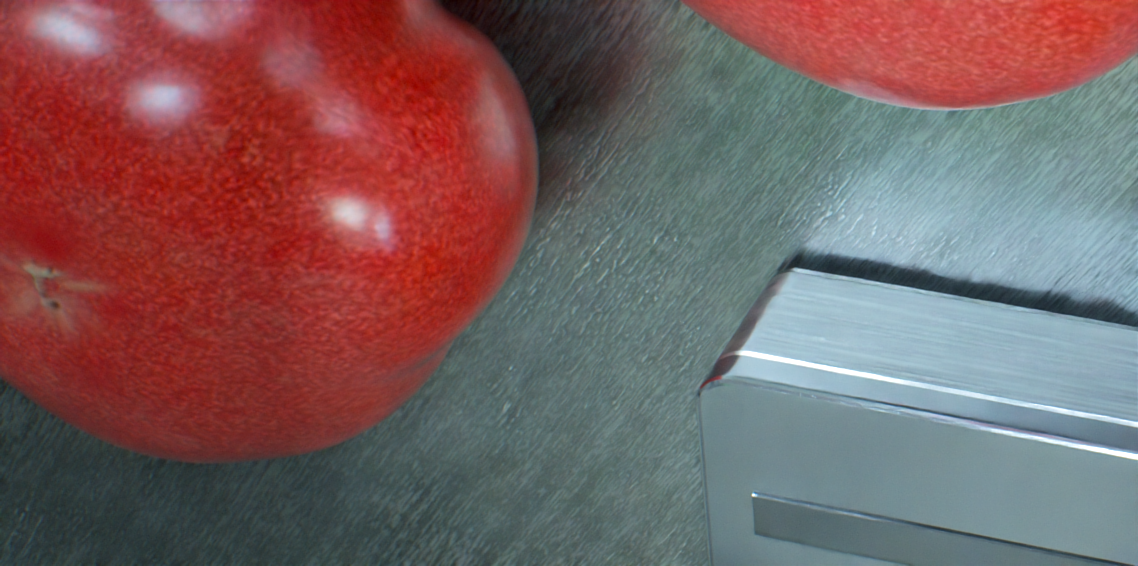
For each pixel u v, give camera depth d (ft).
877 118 0.929
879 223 0.961
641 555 1.124
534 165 0.912
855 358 0.921
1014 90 0.729
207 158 0.815
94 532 1.233
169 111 0.810
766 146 0.953
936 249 0.961
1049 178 0.924
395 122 0.838
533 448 1.100
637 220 0.997
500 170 0.879
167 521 1.210
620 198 0.992
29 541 1.254
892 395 0.900
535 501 1.122
